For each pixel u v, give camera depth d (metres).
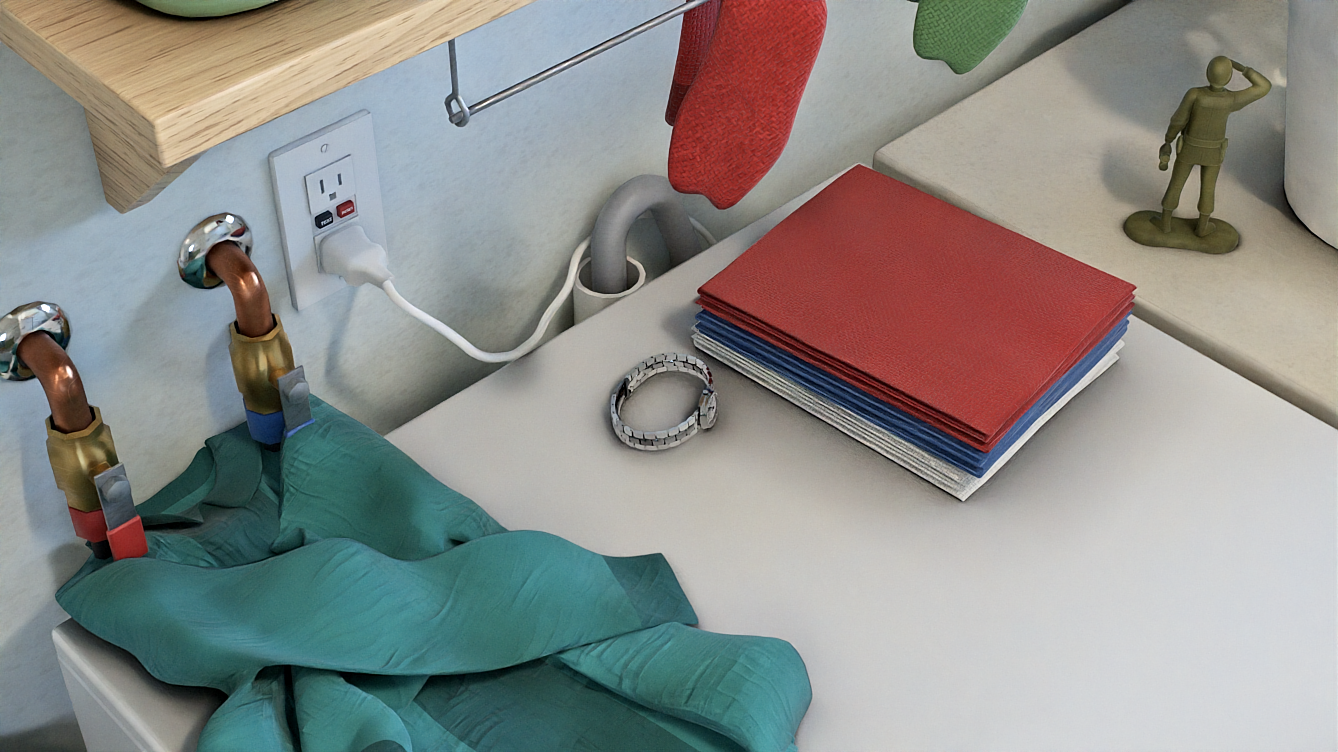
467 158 1.194
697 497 1.129
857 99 1.480
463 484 1.136
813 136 1.462
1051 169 1.394
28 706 1.159
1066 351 1.143
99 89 0.689
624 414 1.185
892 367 1.128
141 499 1.139
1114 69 1.501
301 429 1.109
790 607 1.062
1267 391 1.207
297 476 1.100
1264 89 1.243
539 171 1.250
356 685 1.001
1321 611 1.063
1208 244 1.315
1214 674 1.027
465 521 1.075
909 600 1.067
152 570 1.025
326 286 1.154
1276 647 1.043
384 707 0.962
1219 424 1.182
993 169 1.394
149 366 1.090
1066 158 1.405
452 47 0.788
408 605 1.022
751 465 1.150
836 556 1.093
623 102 1.276
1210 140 1.266
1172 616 1.059
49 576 1.117
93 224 1.011
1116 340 1.208
